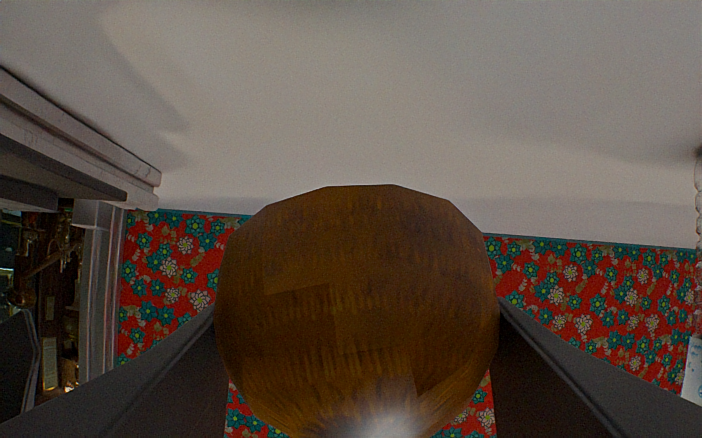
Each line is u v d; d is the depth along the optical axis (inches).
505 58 5.57
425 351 2.80
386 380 2.78
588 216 16.04
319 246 2.94
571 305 22.65
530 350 2.96
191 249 23.00
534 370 2.88
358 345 2.73
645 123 6.79
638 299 22.64
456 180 12.54
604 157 9.00
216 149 11.15
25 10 4.39
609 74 5.43
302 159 11.62
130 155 11.70
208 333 3.41
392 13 4.85
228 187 16.10
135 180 12.62
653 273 22.79
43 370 180.95
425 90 6.89
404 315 2.77
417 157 10.64
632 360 22.27
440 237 3.07
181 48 5.90
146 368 2.67
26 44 5.32
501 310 3.61
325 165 12.07
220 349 3.29
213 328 3.53
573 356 2.68
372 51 5.80
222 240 23.05
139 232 23.10
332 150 10.63
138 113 8.64
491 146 9.28
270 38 5.61
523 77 6.02
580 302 22.66
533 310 22.63
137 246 23.02
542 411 2.70
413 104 7.50
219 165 12.84
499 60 5.64
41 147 7.60
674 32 3.98
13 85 6.34
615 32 4.40
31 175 7.62
